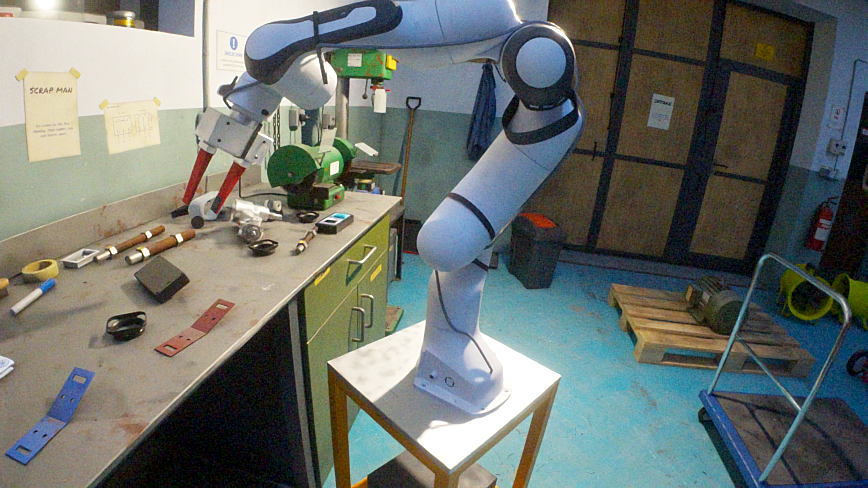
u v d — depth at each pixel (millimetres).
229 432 1098
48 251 754
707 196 3465
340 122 1924
